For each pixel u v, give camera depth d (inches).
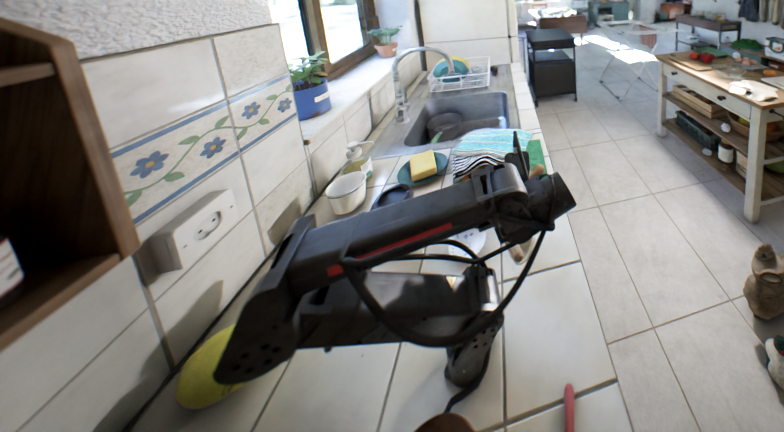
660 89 75.73
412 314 12.30
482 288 14.91
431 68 65.17
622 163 67.16
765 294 35.38
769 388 30.14
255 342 9.32
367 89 37.04
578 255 20.17
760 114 46.61
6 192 8.73
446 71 52.26
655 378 31.11
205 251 16.50
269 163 21.37
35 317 7.87
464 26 65.57
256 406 13.32
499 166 15.57
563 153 71.60
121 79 13.47
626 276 41.79
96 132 9.32
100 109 12.70
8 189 8.73
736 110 51.40
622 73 129.88
